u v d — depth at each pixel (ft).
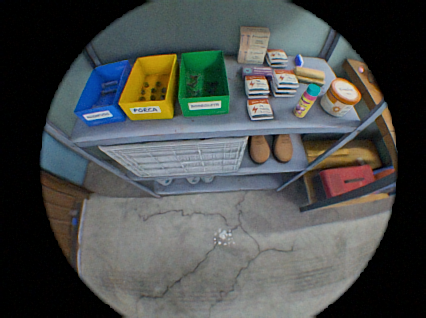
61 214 3.204
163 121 1.540
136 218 3.922
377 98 1.615
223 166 2.368
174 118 1.552
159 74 1.811
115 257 3.536
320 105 1.611
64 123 2.860
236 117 1.547
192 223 3.873
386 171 2.923
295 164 2.689
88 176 4.382
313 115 1.555
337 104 1.398
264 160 2.595
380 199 3.713
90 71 1.940
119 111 1.435
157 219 3.914
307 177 3.652
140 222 3.883
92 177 4.368
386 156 3.578
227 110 1.506
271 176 3.915
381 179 1.683
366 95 1.709
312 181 3.562
